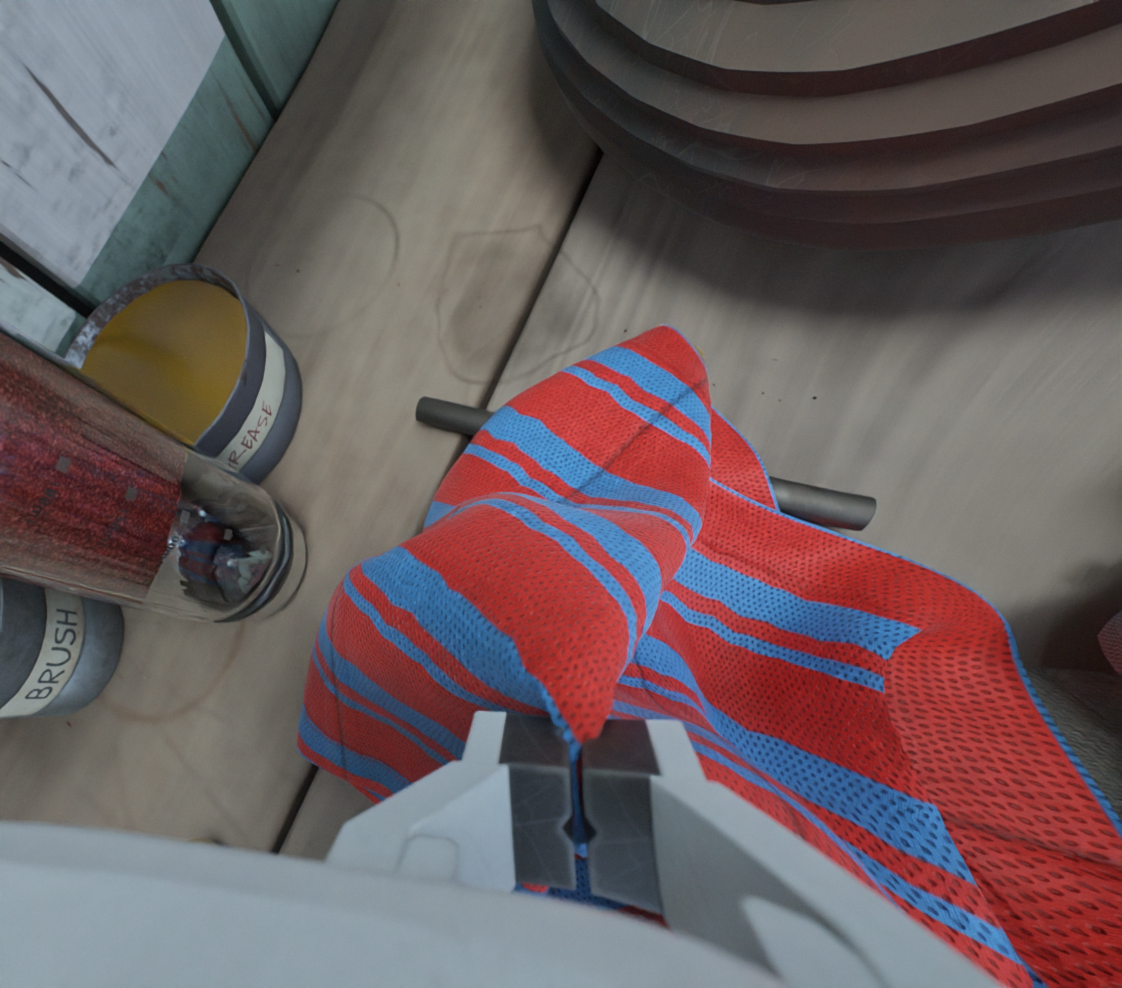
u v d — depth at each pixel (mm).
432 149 297
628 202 248
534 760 78
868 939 53
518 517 130
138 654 263
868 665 156
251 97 347
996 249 199
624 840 74
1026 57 134
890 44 136
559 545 118
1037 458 179
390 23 340
